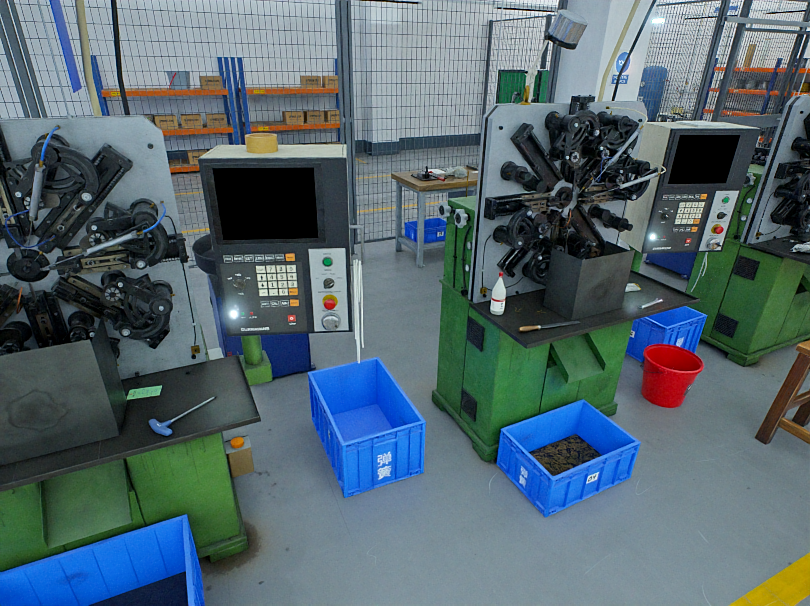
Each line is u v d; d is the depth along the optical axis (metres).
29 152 1.357
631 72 4.998
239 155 1.514
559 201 2.187
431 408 2.846
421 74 10.415
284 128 8.853
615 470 2.298
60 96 7.986
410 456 2.325
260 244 1.597
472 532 2.101
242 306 1.687
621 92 5.047
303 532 2.092
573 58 5.070
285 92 8.618
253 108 9.286
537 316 2.180
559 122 1.986
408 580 1.904
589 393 2.648
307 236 1.594
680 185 2.383
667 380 2.778
